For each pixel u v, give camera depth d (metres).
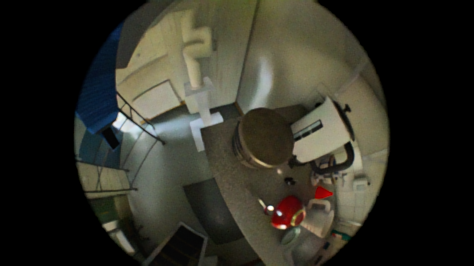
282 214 0.129
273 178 0.209
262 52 0.454
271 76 0.535
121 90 0.341
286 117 0.314
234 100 1.348
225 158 0.221
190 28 0.125
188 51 0.241
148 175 0.791
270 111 0.174
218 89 1.011
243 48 0.540
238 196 0.182
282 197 0.183
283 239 0.093
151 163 0.886
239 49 0.546
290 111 0.337
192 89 0.494
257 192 0.189
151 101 0.832
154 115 1.085
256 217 0.154
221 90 1.047
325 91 0.202
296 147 0.195
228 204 0.170
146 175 0.780
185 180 0.906
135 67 0.304
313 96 0.289
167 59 0.534
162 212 0.590
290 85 0.418
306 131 0.159
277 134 0.151
